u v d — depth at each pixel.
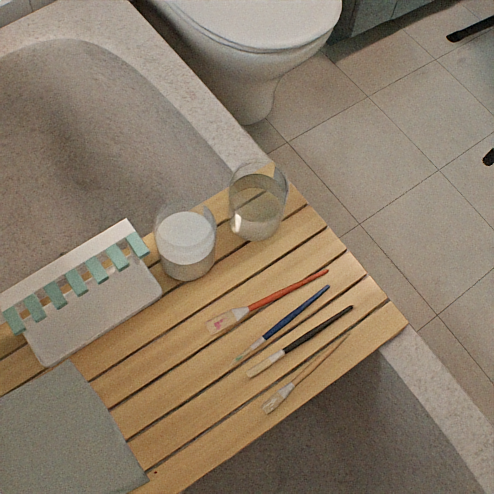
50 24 1.087
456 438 0.793
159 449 0.750
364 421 1.020
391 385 0.867
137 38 1.077
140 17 1.102
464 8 1.897
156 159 1.219
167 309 0.833
